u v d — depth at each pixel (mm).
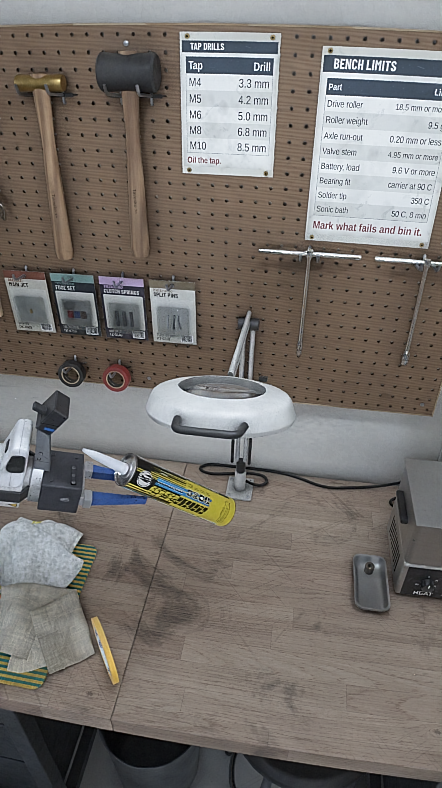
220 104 855
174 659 922
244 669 908
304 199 921
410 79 793
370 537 1148
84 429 1334
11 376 1274
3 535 1073
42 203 995
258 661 920
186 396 663
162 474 808
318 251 969
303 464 1289
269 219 950
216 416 627
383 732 823
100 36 824
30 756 1081
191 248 1002
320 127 851
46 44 841
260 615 994
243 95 842
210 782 1517
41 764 1105
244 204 942
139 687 880
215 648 939
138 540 1136
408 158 857
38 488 748
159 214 975
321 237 952
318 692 876
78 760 1412
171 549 1118
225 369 1142
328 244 959
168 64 834
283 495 1249
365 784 1513
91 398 1275
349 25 787
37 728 1070
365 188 894
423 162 856
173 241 1000
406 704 859
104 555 1102
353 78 805
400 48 774
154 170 931
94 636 954
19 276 1074
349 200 909
